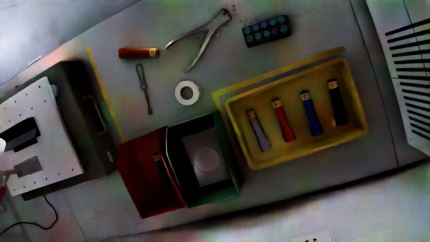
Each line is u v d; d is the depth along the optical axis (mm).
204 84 811
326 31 707
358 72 709
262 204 847
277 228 725
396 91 661
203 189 876
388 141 726
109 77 874
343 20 691
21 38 1855
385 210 604
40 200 1062
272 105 760
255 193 845
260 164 792
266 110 782
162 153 767
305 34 721
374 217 598
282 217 772
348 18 687
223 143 749
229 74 789
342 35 700
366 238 507
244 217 860
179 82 826
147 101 857
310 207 766
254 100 784
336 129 749
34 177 811
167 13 791
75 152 760
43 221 1084
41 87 735
